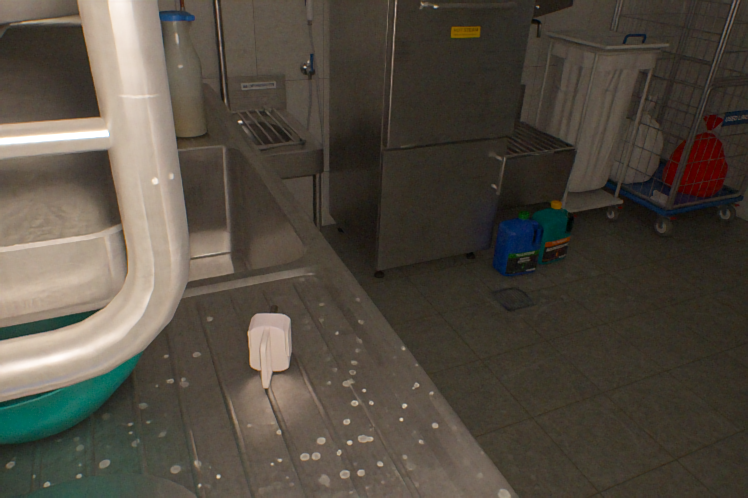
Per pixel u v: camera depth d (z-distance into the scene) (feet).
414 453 1.827
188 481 1.700
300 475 1.726
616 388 6.368
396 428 1.916
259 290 2.604
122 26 0.386
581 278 8.410
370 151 7.353
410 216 7.637
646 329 7.367
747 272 8.778
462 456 1.799
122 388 2.024
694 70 10.890
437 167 7.440
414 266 8.505
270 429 1.889
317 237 3.022
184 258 0.496
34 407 1.581
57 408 1.631
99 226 0.691
